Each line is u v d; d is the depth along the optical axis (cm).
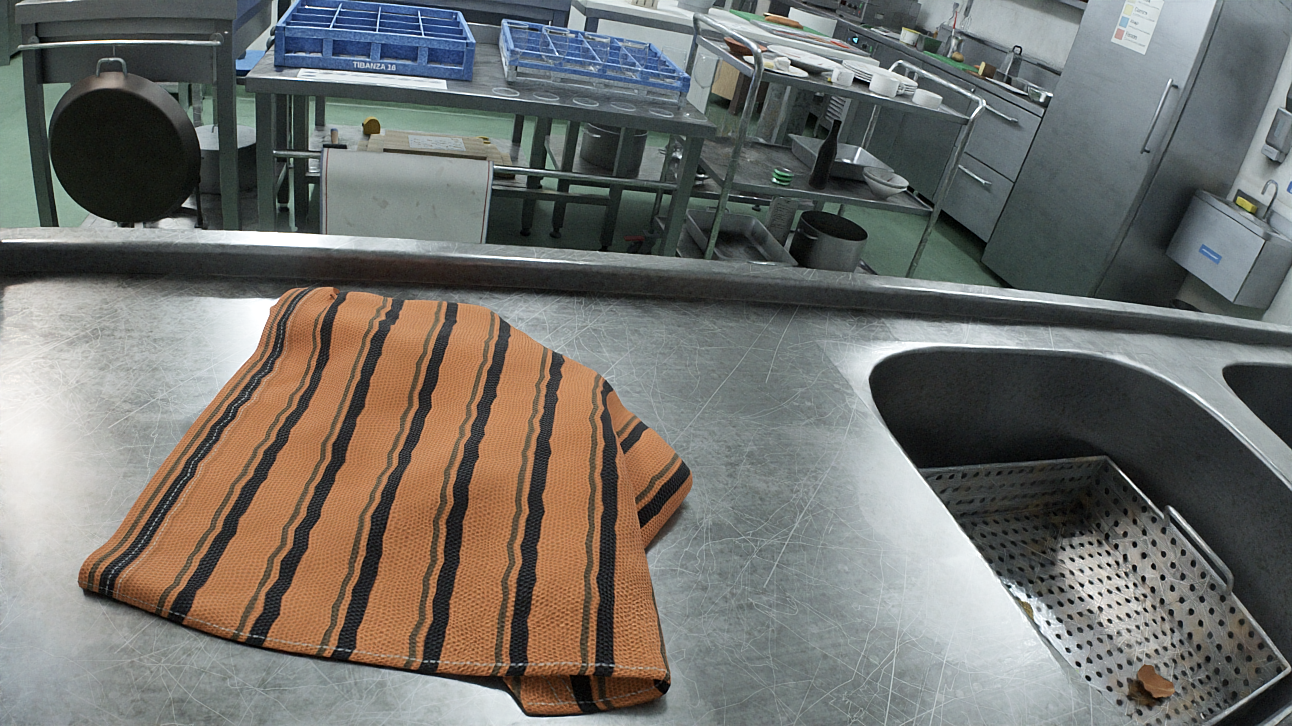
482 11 230.7
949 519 41.6
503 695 26.8
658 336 51.9
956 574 37.7
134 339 38.7
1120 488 71.4
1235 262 260.4
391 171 176.3
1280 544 55.7
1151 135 266.2
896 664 31.9
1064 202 313.3
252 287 46.0
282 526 30.5
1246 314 285.9
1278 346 91.2
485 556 30.6
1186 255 284.1
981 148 366.3
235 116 159.1
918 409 64.6
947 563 38.3
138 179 151.6
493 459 34.1
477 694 26.6
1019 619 35.7
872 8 480.0
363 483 33.2
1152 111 264.6
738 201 296.4
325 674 25.6
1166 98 257.2
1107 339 72.6
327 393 37.6
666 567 34.2
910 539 39.4
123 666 23.1
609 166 287.8
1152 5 257.3
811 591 34.7
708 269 58.0
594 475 33.6
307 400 37.4
